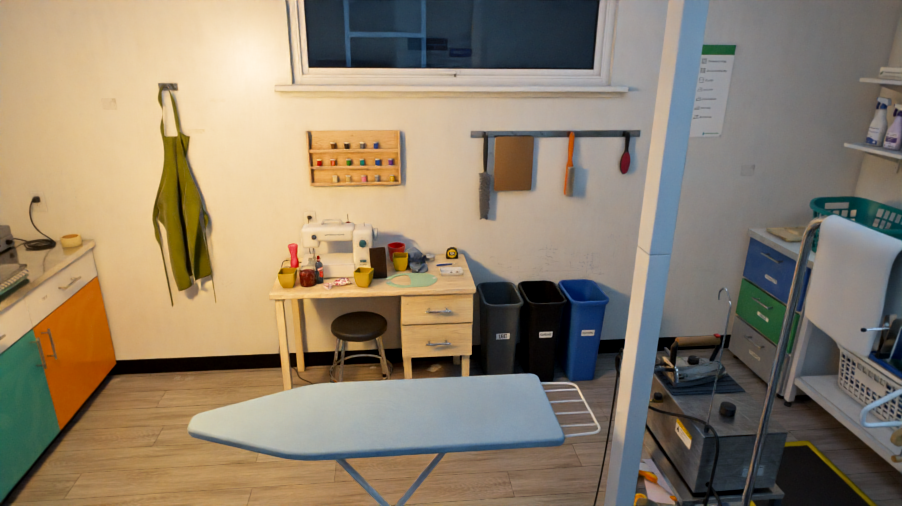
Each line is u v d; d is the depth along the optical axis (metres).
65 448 3.037
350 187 3.451
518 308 3.444
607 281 3.844
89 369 3.325
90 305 3.356
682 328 4.031
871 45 3.476
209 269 3.486
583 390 3.592
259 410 1.869
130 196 3.339
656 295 1.777
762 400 3.510
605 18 3.313
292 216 3.476
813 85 3.525
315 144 3.336
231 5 3.052
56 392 2.995
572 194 3.609
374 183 3.407
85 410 3.349
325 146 3.346
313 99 3.257
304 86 3.182
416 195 3.509
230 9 3.058
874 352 3.293
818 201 3.295
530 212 3.621
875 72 3.536
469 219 3.596
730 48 3.392
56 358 2.929
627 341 1.904
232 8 3.058
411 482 2.827
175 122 3.182
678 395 1.971
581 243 3.730
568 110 3.425
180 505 2.673
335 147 3.353
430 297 3.160
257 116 3.258
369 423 1.811
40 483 2.796
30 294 2.802
